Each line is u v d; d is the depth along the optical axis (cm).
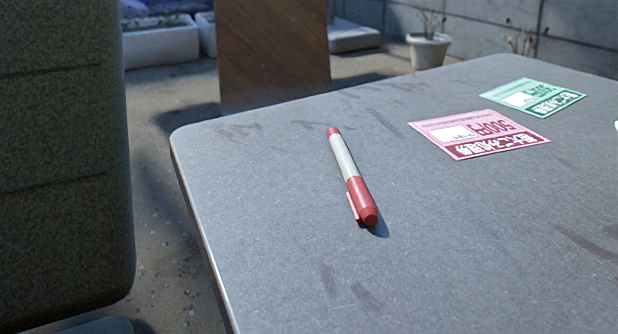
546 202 32.4
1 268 45.6
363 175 36.7
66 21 53.4
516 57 70.4
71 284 47.3
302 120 48.1
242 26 115.2
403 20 188.5
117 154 52.2
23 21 51.8
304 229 30.1
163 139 100.4
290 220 31.1
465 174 36.4
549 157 38.9
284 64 117.1
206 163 39.3
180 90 133.2
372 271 26.1
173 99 125.8
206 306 54.2
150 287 57.4
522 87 56.4
